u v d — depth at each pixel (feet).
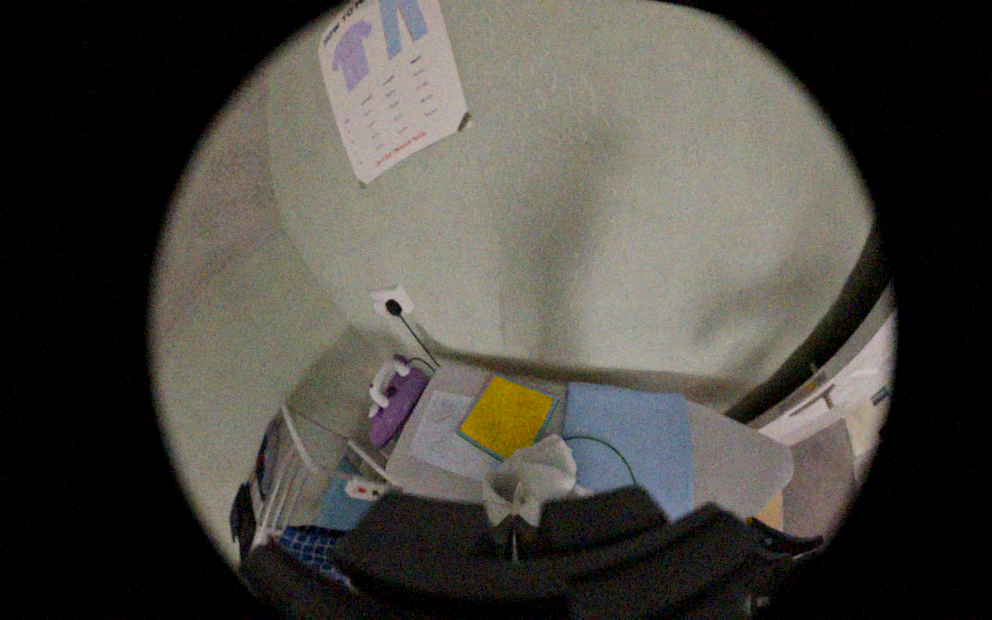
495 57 0.315
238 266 0.882
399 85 0.394
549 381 2.072
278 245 1.388
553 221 0.874
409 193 0.909
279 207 1.109
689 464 0.853
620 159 0.564
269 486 0.604
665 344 1.210
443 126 0.590
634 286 0.990
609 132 0.494
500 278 1.242
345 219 1.139
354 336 2.949
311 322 2.126
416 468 1.220
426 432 1.442
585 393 1.429
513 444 1.268
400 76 0.353
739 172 0.353
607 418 1.265
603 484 0.959
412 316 1.927
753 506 0.426
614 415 1.266
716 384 1.315
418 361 2.906
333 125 0.510
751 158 0.276
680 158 0.455
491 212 0.919
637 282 0.966
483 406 1.527
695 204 0.561
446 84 0.418
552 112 0.490
